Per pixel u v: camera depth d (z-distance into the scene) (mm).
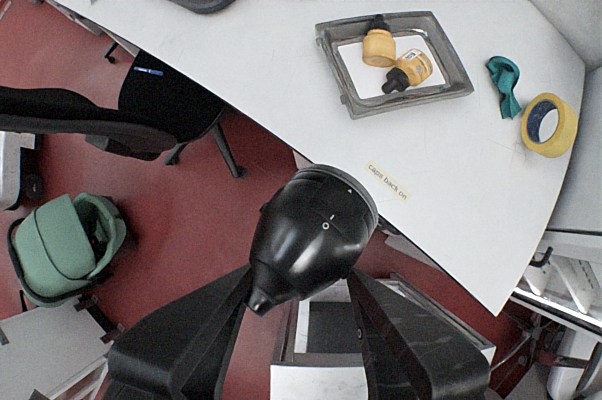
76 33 1238
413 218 329
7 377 411
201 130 665
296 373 382
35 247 628
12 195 949
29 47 1314
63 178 1209
